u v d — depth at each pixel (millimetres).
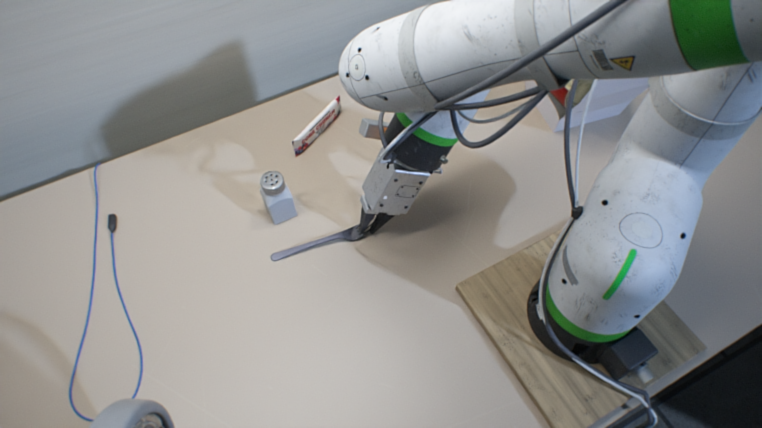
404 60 533
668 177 642
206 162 1007
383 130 769
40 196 967
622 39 381
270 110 1081
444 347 803
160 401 763
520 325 805
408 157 747
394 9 1221
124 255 897
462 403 757
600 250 601
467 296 832
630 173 657
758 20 325
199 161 1009
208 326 825
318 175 988
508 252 893
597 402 742
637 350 712
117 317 835
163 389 772
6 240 915
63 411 757
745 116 591
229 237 915
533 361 774
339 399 762
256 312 837
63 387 775
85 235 920
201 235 917
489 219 930
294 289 859
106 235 919
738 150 1011
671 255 598
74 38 933
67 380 781
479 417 747
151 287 863
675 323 805
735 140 625
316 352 801
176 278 872
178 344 810
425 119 632
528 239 907
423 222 928
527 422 742
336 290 857
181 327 825
